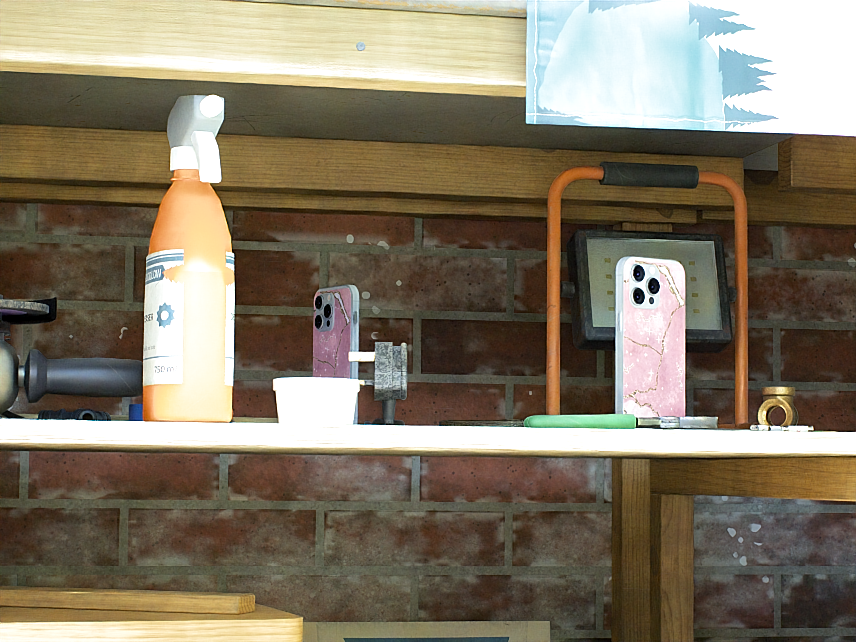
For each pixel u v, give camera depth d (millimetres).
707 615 2327
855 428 2384
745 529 2344
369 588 2246
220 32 1462
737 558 2340
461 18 1502
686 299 1964
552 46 1495
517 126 1991
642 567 2271
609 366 2325
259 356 2240
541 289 2315
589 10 1504
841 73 1543
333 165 2073
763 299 2372
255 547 2223
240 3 1467
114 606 1566
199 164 1482
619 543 2274
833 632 2361
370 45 1485
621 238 1965
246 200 2208
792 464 1744
